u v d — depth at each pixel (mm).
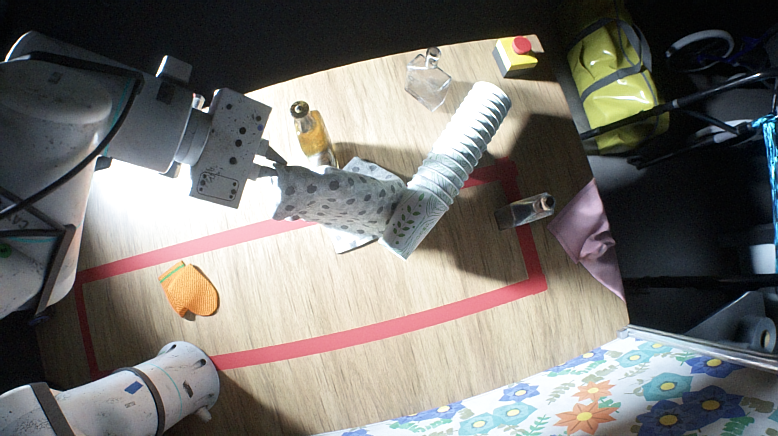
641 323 1297
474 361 610
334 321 620
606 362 532
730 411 258
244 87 1433
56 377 590
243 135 374
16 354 1251
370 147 662
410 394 602
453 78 683
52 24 1526
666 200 1373
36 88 156
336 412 596
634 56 1169
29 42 192
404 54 690
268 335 615
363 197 508
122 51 1476
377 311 623
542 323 619
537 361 609
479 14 1489
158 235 639
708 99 1455
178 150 326
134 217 644
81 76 206
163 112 288
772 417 214
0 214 148
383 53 1454
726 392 290
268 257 635
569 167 659
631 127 1131
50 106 159
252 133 381
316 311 622
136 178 655
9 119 144
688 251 1340
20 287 184
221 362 607
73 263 249
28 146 159
